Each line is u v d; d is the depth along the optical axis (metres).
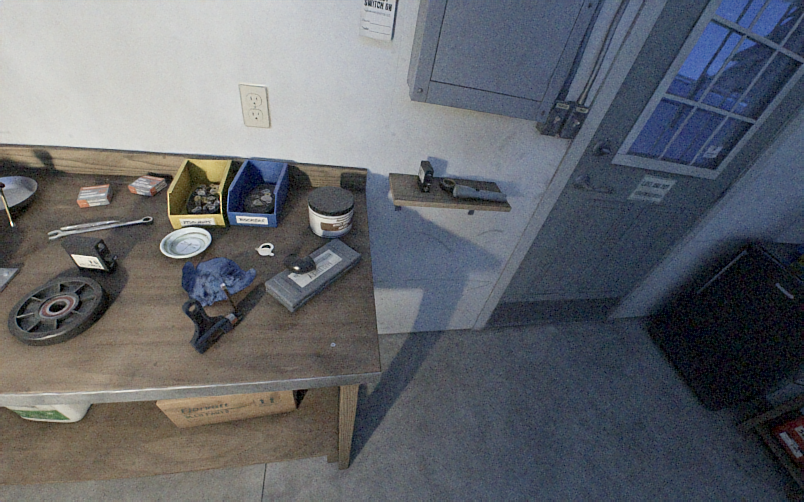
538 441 1.379
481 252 1.337
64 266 0.564
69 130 0.708
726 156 1.233
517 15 0.638
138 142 0.767
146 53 0.647
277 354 0.541
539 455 1.335
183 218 0.685
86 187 0.702
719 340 1.610
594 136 1.045
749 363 1.473
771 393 1.760
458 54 0.669
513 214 1.220
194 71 0.692
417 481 1.171
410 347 1.600
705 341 1.678
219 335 0.542
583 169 1.136
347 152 0.910
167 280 0.597
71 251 0.532
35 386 0.414
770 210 1.586
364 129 0.874
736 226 1.621
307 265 0.631
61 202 0.678
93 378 0.443
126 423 0.907
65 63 0.619
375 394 1.385
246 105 0.761
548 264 1.501
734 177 1.340
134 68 0.659
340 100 0.807
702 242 1.657
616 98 0.962
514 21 0.645
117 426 0.895
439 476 1.200
